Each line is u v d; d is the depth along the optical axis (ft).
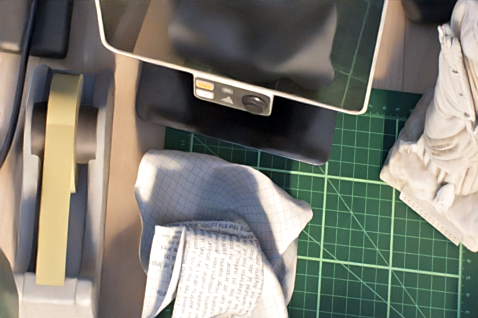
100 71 3.407
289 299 3.312
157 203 3.354
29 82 3.508
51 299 3.173
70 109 3.236
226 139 3.453
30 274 3.188
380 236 3.401
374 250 3.391
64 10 3.519
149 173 3.317
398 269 3.379
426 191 3.350
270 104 3.248
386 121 3.481
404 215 3.416
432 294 3.363
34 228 3.300
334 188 3.432
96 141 3.294
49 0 3.526
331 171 3.444
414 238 3.400
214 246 3.152
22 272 3.192
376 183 3.437
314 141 3.455
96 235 3.292
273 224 3.310
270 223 3.317
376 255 3.388
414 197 3.375
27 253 3.274
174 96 3.482
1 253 2.609
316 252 3.388
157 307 3.238
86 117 3.291
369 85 3.059
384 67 3.531
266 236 3.336
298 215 3.304
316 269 3.376
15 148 3.460
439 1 3.534
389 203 3.424
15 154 3.456
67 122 3.229
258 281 3.185
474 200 3.348
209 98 3.299
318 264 3.380
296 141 3.454
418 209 3.388
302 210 3.309
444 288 3.367
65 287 3.180
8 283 2.580
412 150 3.352
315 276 3.372
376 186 3.435
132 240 3.400
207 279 3.169
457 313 3.351
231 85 3.214
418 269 3.379
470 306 3.356
